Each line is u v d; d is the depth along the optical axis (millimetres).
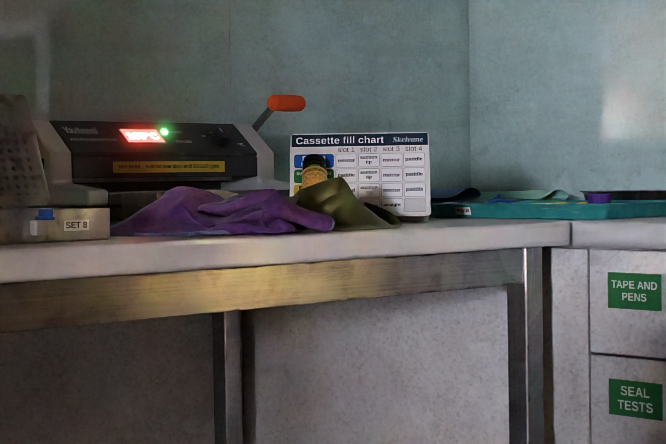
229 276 1560
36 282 1397
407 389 2200
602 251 1922
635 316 1886
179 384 2405
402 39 2751
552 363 1991
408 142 1952
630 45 2591
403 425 2209
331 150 1952
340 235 1629
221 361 2381
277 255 1564
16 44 2182
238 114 2478
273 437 2440
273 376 2435
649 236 1843
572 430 1969
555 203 2104
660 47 2544
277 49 2537
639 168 2585
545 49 2735
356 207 1730
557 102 2717
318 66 2604
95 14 2278
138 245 1440
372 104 2698
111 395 2313
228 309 1560
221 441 2387
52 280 1409
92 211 1511
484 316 2080
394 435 2224
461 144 2869
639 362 1884
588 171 2669
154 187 2176
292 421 2402
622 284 1900
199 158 2114
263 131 2517
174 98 2385
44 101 2217
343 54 2646
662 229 1830
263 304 1594
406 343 2199
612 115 2625
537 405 1913
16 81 2183
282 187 2149
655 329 1864
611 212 1971
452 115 2850
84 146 1990
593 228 1910
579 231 1925
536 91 2754
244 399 2494
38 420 2222
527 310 1898
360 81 2676
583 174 2678
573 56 2686
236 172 2162
